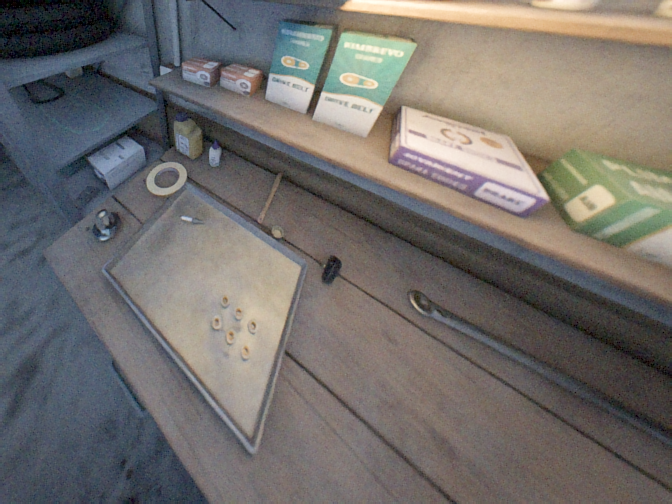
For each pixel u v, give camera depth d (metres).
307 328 0.456
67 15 0.651
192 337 0.438
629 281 0.235
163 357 0.416
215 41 0.705
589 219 0.267
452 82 0.422
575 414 0.377
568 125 0.363
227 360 0.414
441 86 0.434
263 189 0.742
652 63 0.297
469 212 0.296
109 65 1.185
